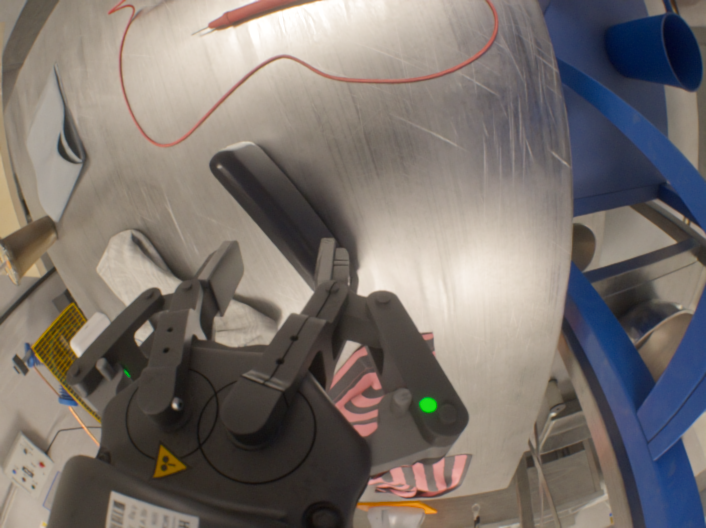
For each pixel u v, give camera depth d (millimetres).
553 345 248
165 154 187
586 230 556
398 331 89
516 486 516
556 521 226
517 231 192
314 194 196
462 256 208
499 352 258
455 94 150
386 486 520
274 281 240
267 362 72
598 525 855
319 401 70
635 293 313
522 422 334
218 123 173
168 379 61
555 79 131
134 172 196
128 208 216
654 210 376
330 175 188
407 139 170
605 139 333
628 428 126
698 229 708
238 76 154
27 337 789
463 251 206
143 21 123
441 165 176
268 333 245
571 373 251
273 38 140
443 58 139
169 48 140
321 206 200
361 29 135
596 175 370
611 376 164
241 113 169
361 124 168
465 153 169
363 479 54
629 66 221
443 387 71
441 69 143
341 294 104
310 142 177
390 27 132
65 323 885
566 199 173
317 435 61
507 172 171
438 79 147
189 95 161
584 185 384
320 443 59
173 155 187
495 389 291
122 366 83
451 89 149
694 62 115
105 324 311
